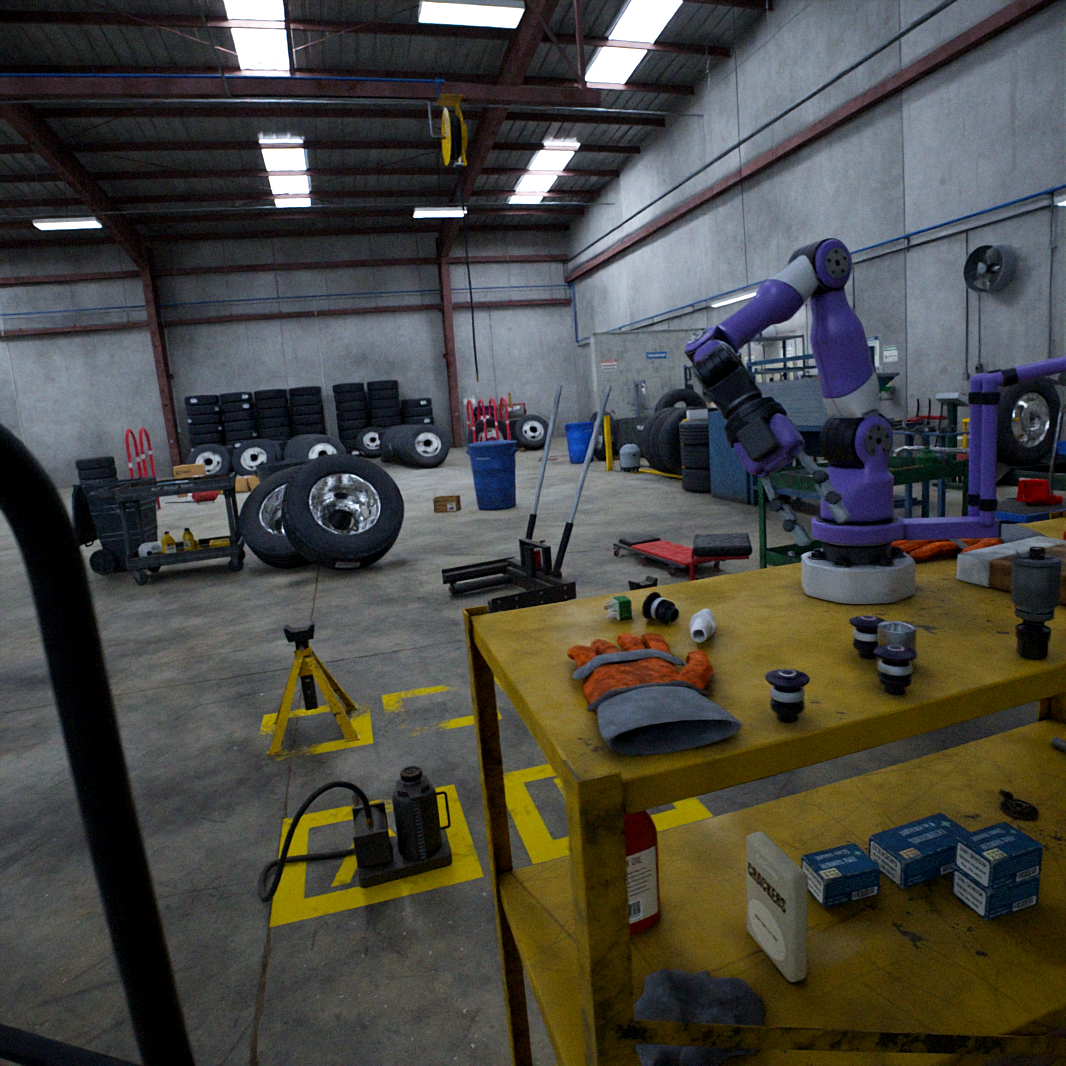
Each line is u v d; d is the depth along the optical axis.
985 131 8.362
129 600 5.219
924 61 8.860
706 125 14.478
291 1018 1.381
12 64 11.263
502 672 0.774
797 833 1.071
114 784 0.385
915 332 9.899
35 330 19.586
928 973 0.783
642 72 14.009
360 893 1.760
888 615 0.825
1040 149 7.725
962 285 9.016
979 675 0.636
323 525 5.545
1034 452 7.247
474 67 13.233
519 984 1.084
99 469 18.437
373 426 21.722
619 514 7.370
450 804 2.153
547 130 16.266
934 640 0.733
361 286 22.195
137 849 0.398
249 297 21.299
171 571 6.229
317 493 5.753
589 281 22.205
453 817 2.081
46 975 1.526
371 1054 1.288
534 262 23.654
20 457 0.338
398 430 17.333
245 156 15.815
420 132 15.758
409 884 1.784
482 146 14.974
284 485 6.230
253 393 21.723
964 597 0.865
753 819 1.119
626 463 11.412
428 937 1.591
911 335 9.978
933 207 9.286
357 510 6.029
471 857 1.881
